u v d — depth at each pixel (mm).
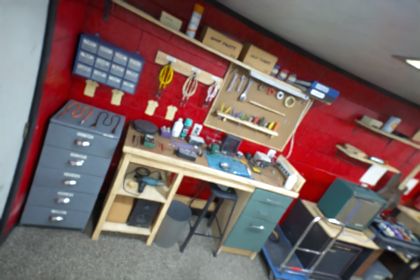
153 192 2042
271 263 2431
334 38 1308
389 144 2877
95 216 2226
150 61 1963
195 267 2192
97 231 2000
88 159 1765
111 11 1780
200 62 2044
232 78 2133
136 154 1743
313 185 2950
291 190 2262
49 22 1181
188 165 1874
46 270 1733
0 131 1087
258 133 2440
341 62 1982
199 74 2063
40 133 1612
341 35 1193
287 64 2213
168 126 2235
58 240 1927
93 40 1697
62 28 1387
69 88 1923
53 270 1746
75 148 1712
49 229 1976
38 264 1747
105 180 2346
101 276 1821
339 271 2847
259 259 2622
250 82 2146
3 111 1049
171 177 2487
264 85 2183
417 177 3210
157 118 2180
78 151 1726
